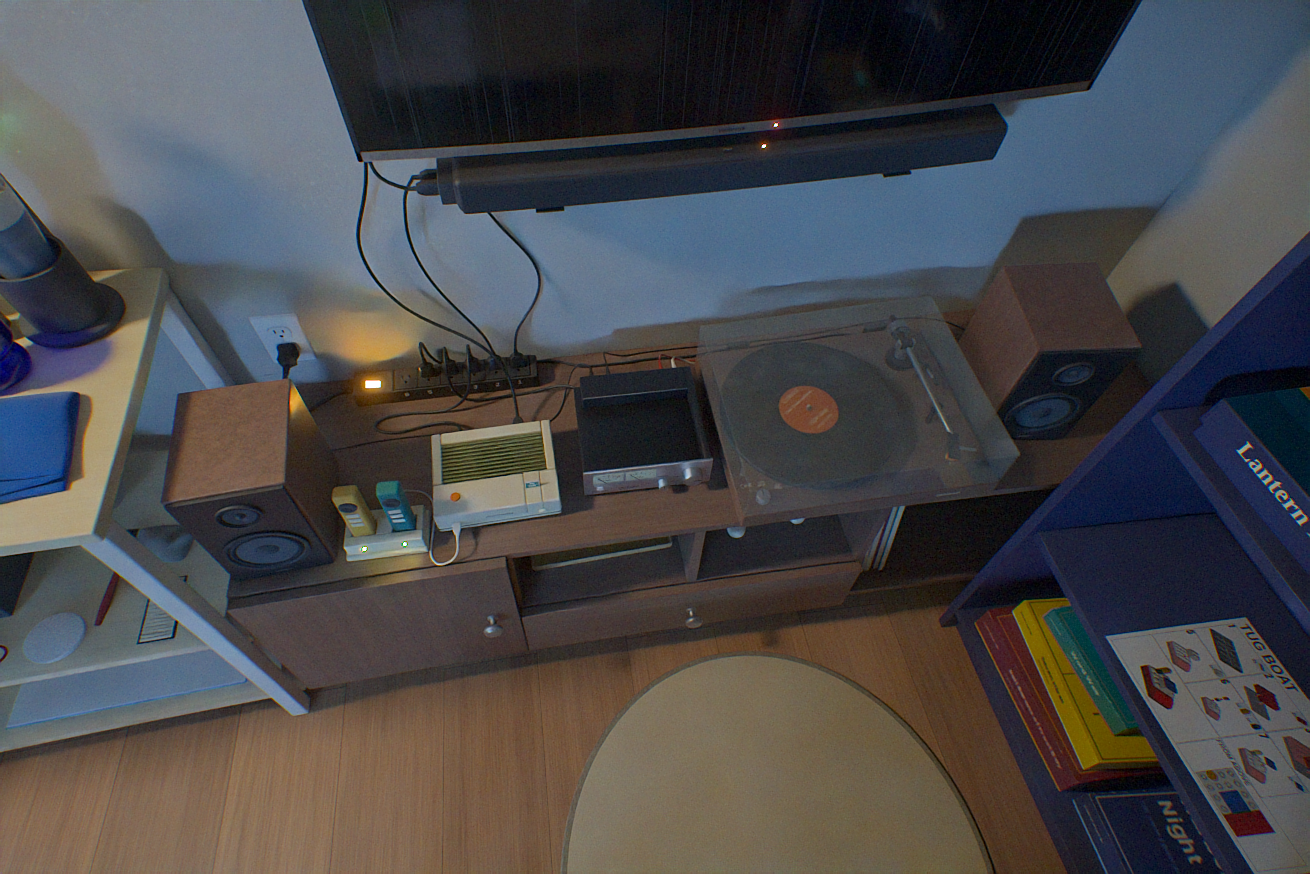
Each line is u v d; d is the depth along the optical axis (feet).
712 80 3.304
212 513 3.534
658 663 5.501
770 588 4.991
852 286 4.900
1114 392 4.871
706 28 3.127
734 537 5.008
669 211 4.178
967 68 3.480
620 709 5.324
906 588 5.862
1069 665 4.829
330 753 5.164
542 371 4.896
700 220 4.263
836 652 5.576
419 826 4.937
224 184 3.678
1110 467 3.978
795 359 4.632
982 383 4.559
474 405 4.736
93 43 3.154
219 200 3.740
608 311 4.723
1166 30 3.861
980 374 4.581
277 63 3.280
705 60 3.230
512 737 5.217
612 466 4.312
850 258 4.696
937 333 5.128
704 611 5.139
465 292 4.417
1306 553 3.147
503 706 5.325
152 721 5.285
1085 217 4.759
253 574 4.027
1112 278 5.207
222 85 3.325
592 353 4.989
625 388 4.511
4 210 3.238
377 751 5.169
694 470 4.258
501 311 4.582
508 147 3.396
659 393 4.521
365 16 2.906
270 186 3.714
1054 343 4.030
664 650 5.553
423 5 2.902
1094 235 4.898
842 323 5.179
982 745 5.270
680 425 4.479
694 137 3.651
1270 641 4.201
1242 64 4.098
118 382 3.566
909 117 3.742
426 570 4.131
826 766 5.144
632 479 4.286
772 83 3.363
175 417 3.683
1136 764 4.626
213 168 3.609
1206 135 4.420
